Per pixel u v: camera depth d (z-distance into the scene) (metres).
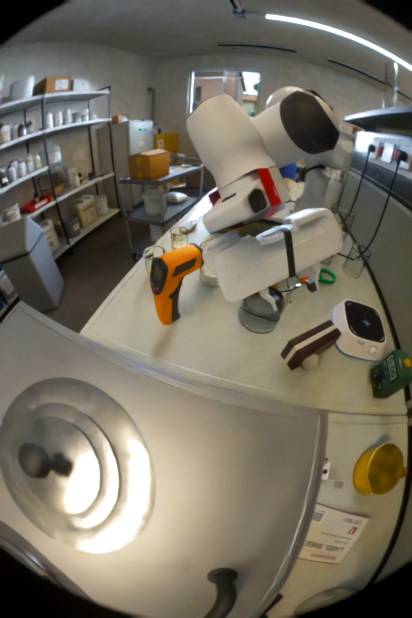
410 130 0.311
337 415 0.288
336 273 0.594
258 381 0.343
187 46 1.536
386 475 0.158
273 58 1.731
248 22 0.751
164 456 0.099
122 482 0.080
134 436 0.104
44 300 1.400
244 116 0.189
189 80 2.395
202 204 0.905
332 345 0.401
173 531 0.061
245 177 0.211
